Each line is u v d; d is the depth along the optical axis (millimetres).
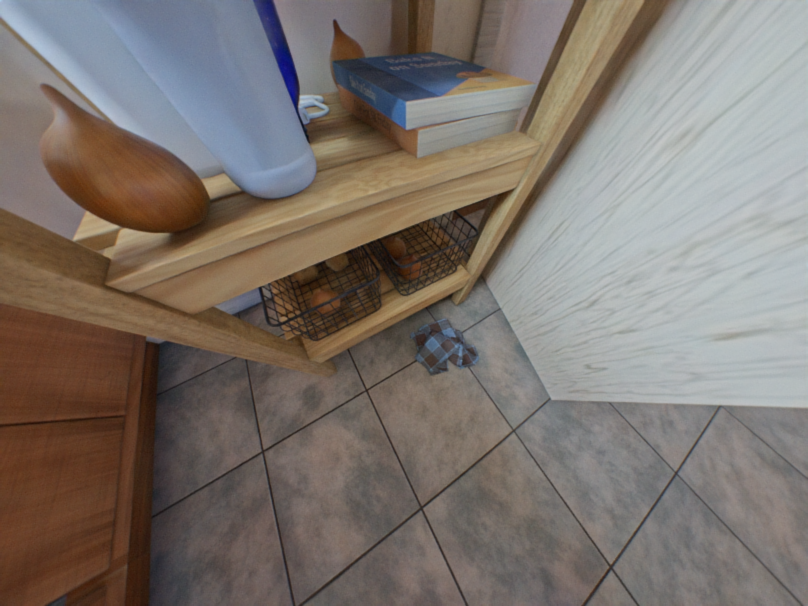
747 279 199
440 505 427
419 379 565
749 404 215
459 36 392
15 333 316
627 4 146
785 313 182
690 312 246
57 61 108
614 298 330
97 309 126
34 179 267
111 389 398
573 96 195
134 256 133
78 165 93
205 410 513
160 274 134
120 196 103
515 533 405
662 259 260
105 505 319
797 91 154
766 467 460
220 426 496
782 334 186
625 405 532
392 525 410
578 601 356
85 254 119
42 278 100
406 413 521
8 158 245
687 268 240
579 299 394
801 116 155
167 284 144
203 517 408
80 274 112
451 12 357
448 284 502
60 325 371
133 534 370
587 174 324
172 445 472
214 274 158
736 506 424
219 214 157
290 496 430
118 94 125
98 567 283
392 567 378
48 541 258
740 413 522
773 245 181
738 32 170
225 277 166
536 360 566
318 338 425
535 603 355
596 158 305
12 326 316
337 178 185
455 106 187
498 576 373
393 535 402
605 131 285
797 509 420
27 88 218
